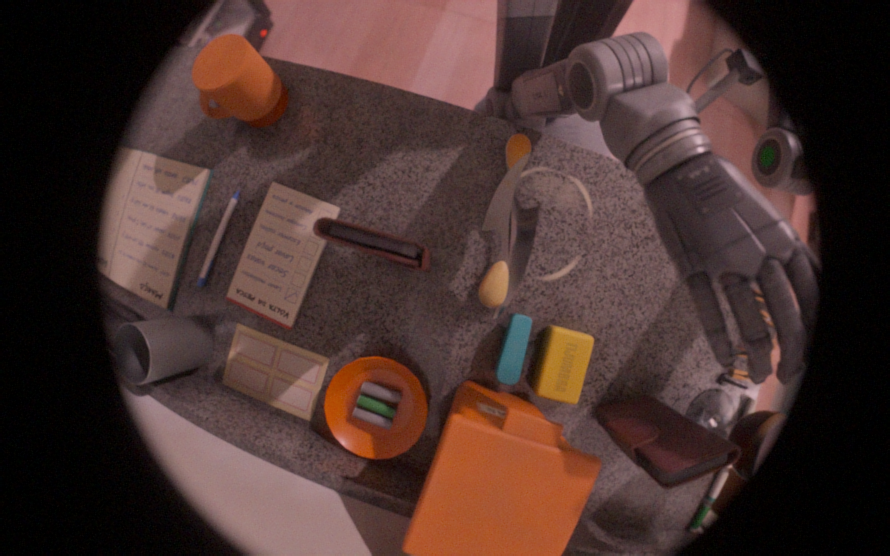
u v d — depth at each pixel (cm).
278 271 40.2
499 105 48.8
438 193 41.2
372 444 38.2
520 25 39.3
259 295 40.0
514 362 36.6
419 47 136.4
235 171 41.6
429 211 41.1
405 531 30.1
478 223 41.0
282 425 37.8
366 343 40.2
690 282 19.0
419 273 40.7
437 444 39.4
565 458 23.5
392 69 135.9
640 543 34.1
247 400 39.8
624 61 22.4
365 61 136.2
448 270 40.7
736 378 38.6
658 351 39.9
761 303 40.1
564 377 36.7
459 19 137.2
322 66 136.3
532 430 23.9
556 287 40.5
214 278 40.8
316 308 40.5
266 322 40.4
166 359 32.1
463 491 23.4
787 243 15.6
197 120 42.1
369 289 40.6
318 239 40.4
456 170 41.4
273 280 40.1
